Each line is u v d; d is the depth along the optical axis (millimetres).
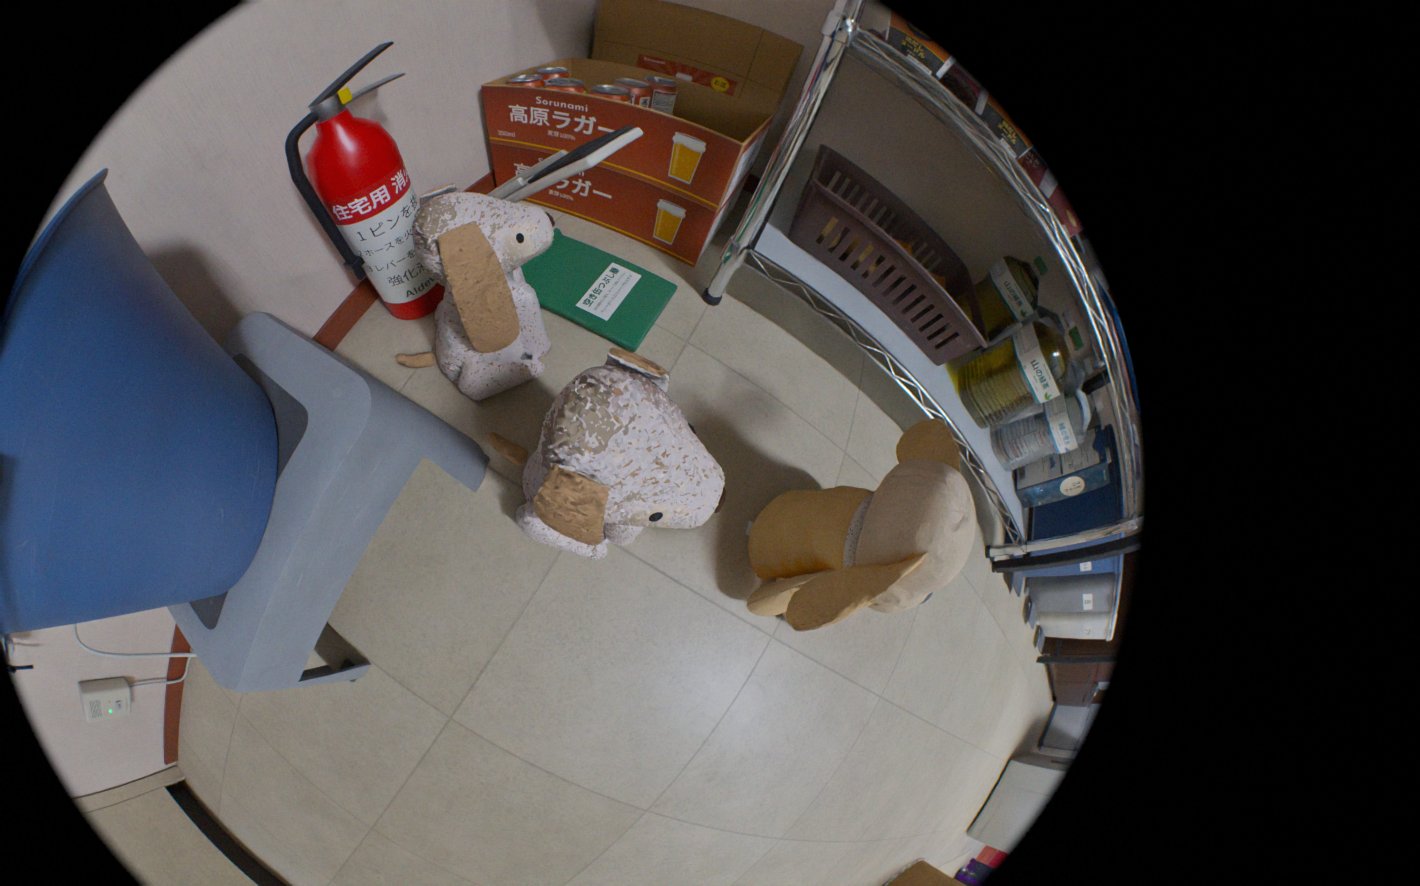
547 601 415
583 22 272
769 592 334
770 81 265
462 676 396
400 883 306
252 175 182
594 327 466
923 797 291
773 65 226
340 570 269
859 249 303
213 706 362
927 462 183
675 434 206
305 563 226
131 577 89
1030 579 360
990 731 295
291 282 341
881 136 232
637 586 418
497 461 447
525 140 400
